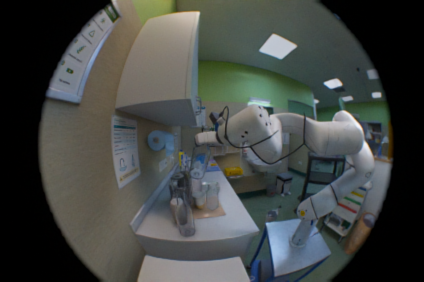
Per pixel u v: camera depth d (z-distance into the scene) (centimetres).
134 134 48.7
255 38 116.7
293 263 19.8
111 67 21.6
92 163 19.5
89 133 18.4
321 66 122.8
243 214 54.5
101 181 22.6
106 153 27.3
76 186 10.5
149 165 67.2
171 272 18.8
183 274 19.1
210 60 193.8
